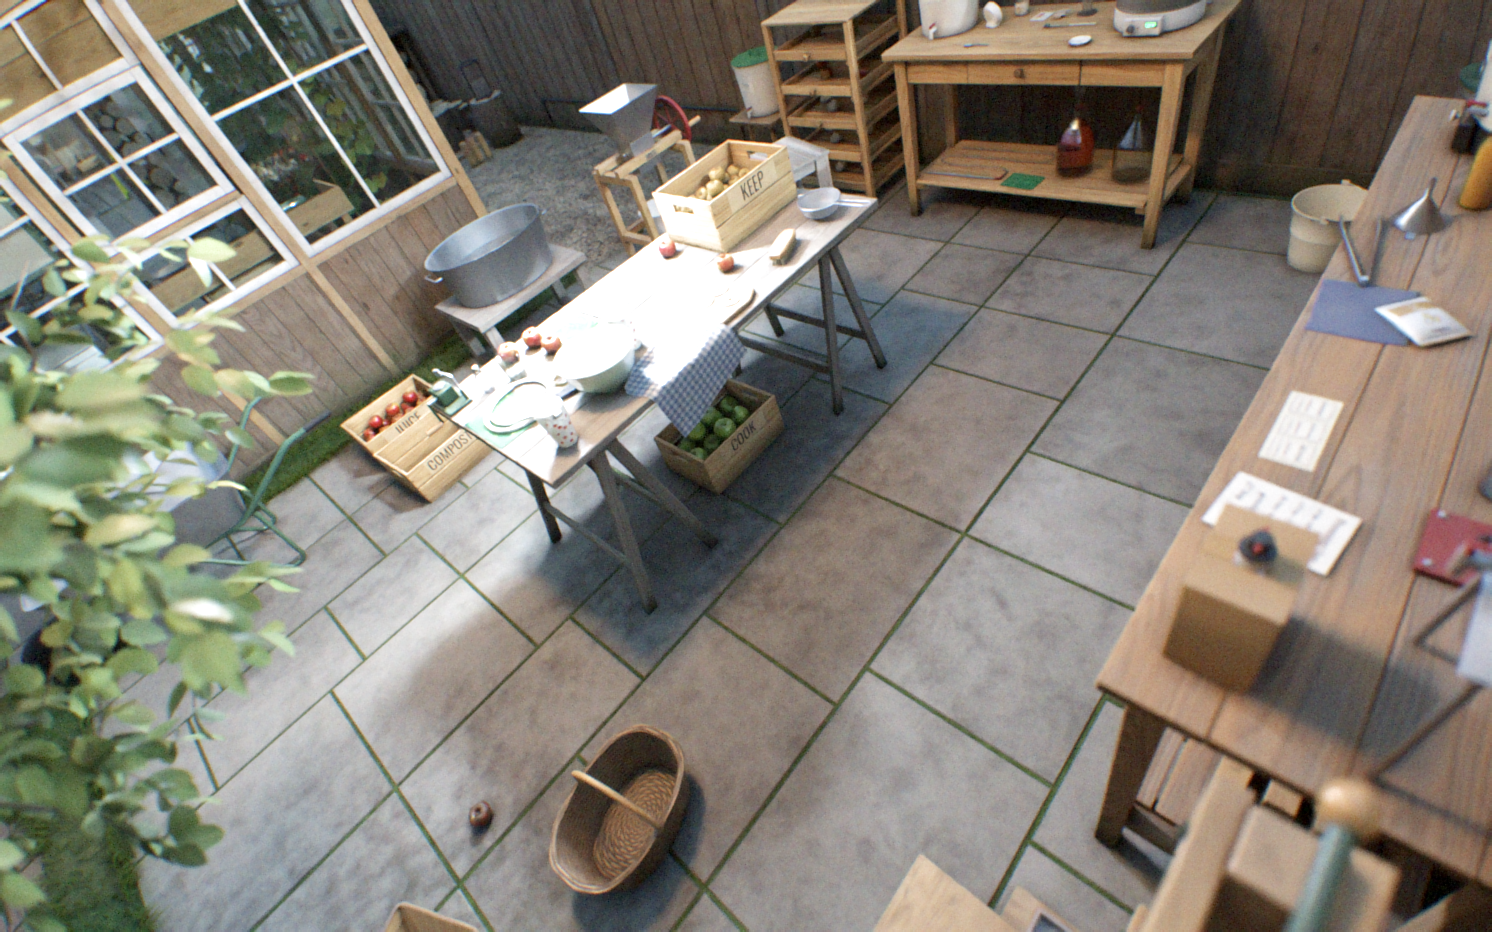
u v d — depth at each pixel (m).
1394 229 1.626
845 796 1.887
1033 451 2.547
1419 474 1.193
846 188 4.150
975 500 2.457
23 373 1.259
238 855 2.227
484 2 6.258
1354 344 1.422
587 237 4.882
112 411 0.746
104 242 3.016
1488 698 0.940
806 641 2.240
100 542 0.971
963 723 1.940
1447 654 0.992
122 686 2.905
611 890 1.771
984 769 1.846
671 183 2.628
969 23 3.259
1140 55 2.654
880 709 2.026
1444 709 0.773
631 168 3.951
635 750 2.034
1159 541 2.172
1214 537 0.989
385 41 3.526
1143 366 2.699
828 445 2.836
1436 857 0.841
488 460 3.355
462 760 2.261
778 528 2.600
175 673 2.879
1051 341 2.929
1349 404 1.326
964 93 3.882
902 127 3.596
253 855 2.214
